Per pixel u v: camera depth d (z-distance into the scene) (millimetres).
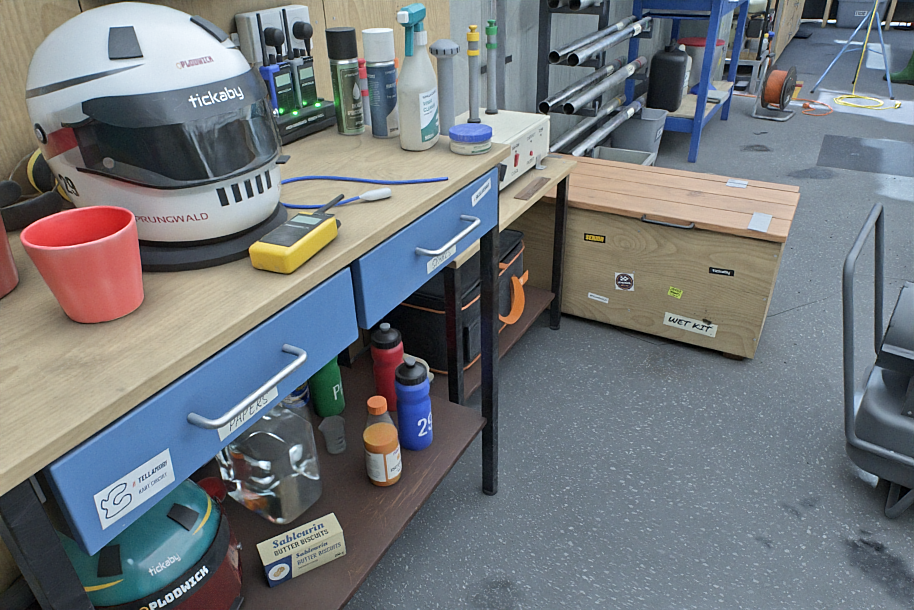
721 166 3618
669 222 1934
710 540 1485
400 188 1017
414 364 1332
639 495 1605
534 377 2022
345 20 1563
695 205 1995
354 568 1161
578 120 3432
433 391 1749
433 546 1491
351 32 1184
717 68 4570
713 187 2114
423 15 1113
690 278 1999
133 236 685
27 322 701
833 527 1508
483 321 1368
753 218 1894
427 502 1603
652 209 1972
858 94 4894
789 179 3420
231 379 708
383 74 1186
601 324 2271
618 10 3641
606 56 3628
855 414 1572
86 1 1032
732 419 1834
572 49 2591
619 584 1395
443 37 1953
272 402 776
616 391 1953
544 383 1995
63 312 718
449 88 1642
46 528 572
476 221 1064
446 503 1599
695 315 2048
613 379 2003
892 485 1585
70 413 569
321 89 1546
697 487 1622
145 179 741
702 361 2071
